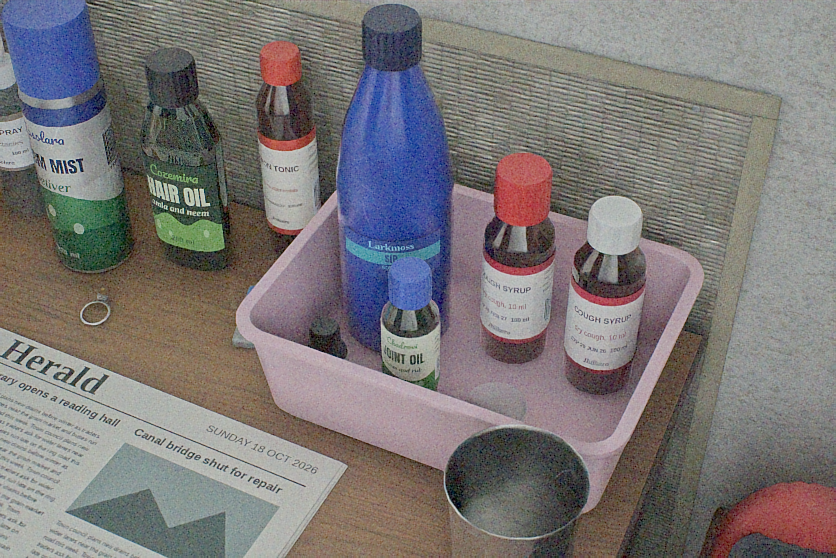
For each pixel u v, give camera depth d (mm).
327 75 882
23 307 894
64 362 851
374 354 855
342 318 879
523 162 768
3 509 763
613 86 795
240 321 770
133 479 779
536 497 708
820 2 714
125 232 913
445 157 771
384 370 786
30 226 957
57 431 807
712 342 889
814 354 870
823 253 816
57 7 805
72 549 742
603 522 758
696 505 1011
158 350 863
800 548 774
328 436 807
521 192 755
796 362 881
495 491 708
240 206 973
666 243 854
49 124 831
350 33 852
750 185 797
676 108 786
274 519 757
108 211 888
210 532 750
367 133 747
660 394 831
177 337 871
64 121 830
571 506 684
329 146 922
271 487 774
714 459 971
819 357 870
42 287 908
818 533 767
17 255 933
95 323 879
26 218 964
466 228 872
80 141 843
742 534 790
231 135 956
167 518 758
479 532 637
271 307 801
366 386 752
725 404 932
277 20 870
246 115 937
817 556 770
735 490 983
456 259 890
